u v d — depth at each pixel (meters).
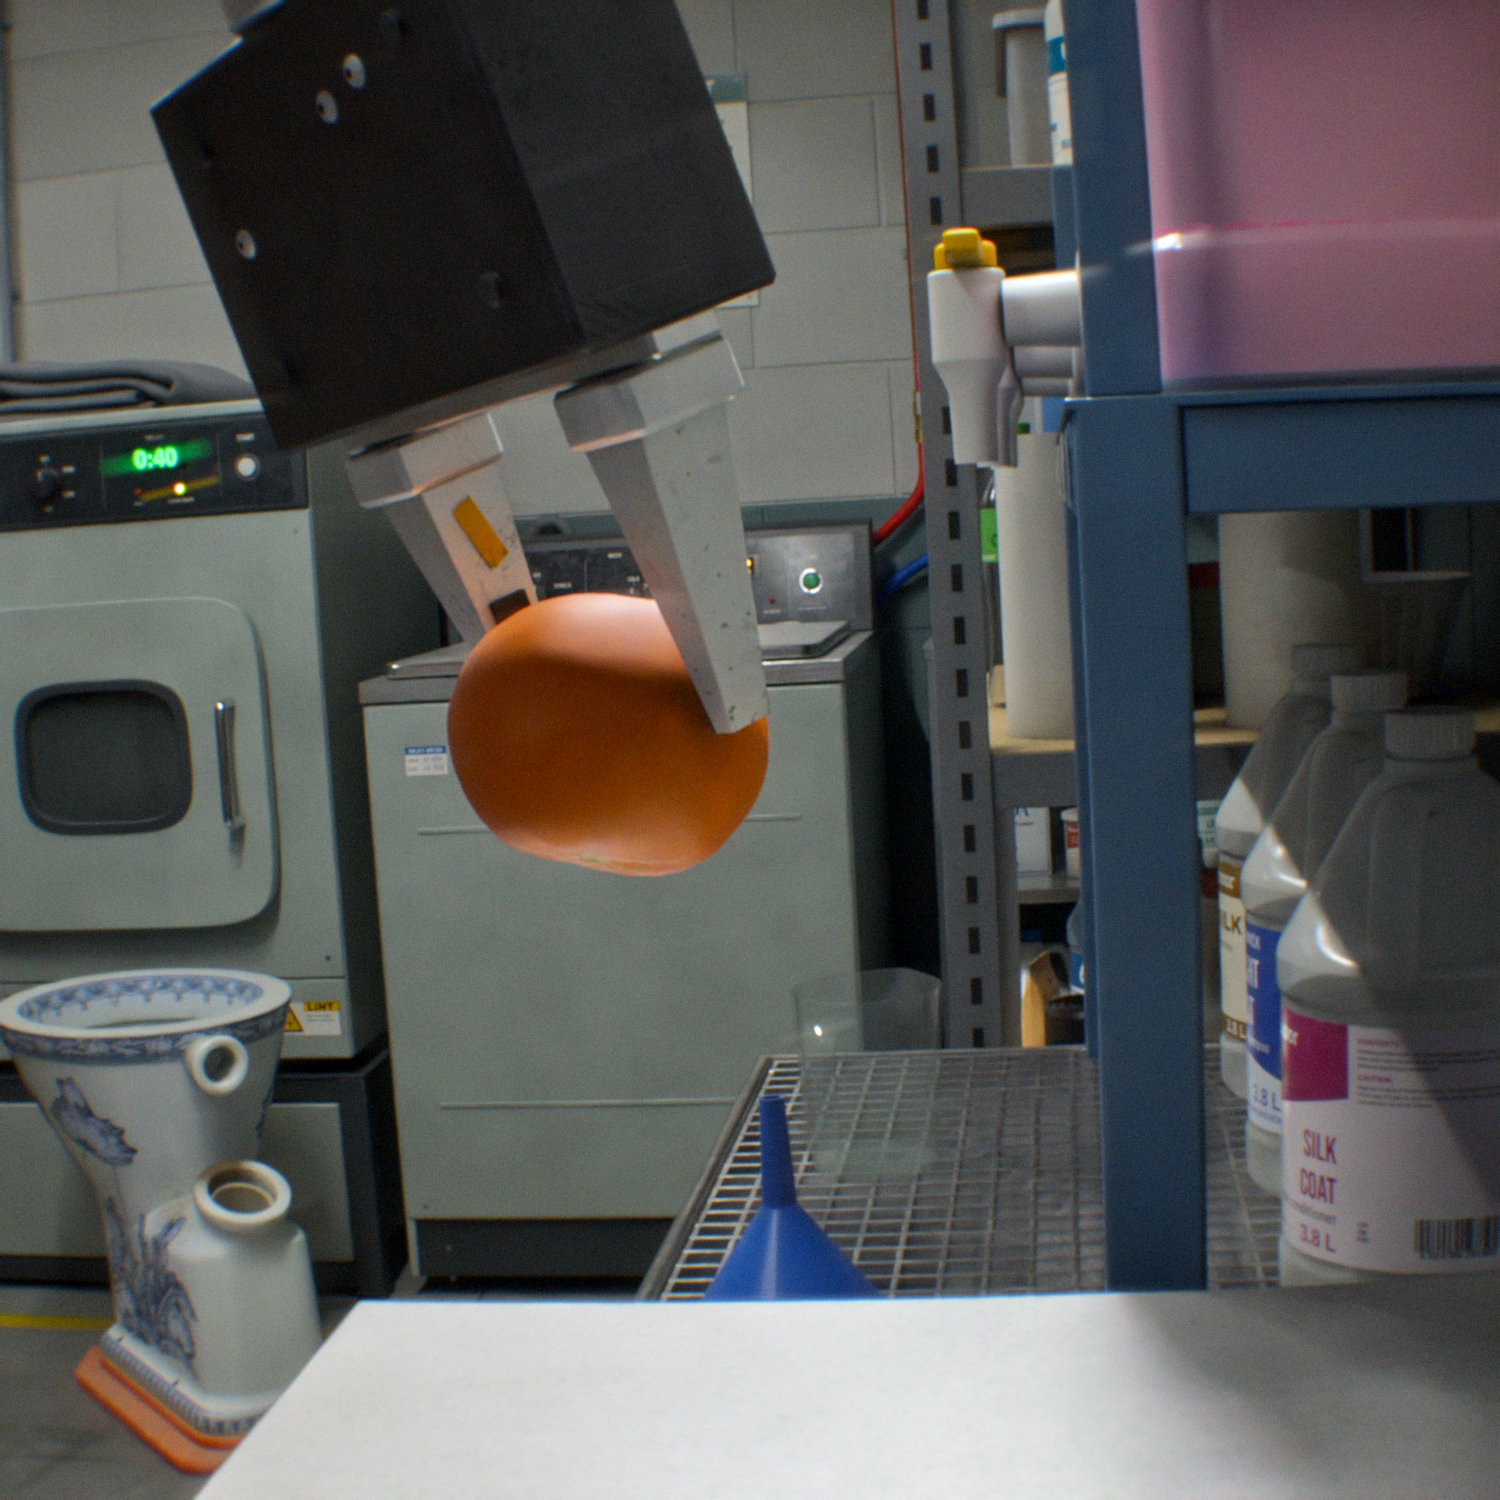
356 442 0.509
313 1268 3.439
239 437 3.290
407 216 0.424
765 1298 1.092
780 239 3.905
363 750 3.508
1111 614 0.763
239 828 3.322
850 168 3.875
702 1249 1.299
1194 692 2.042
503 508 0.502
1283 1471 0.603
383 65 0.409
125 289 4.061
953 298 0.900
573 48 0.397
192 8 3.985
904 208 3.836
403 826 3.332
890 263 3.885
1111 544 0.761
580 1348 0.736
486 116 0.390
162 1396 2.912
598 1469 0.638
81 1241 3.483
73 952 3.422
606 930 3.311
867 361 3.911
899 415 3.913
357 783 3.470
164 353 4.064
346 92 0.422
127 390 3.455
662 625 0.457
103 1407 3.004
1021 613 1.782
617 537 3.855
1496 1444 0.604
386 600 3.662
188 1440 2.836
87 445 3.321
